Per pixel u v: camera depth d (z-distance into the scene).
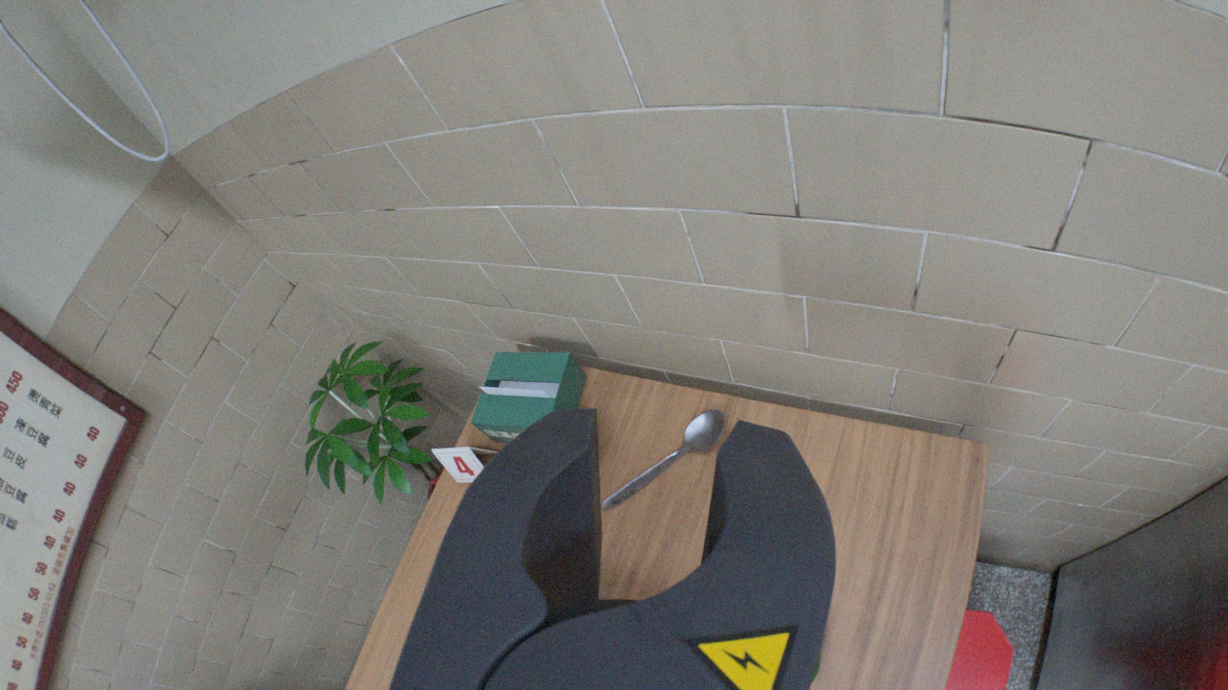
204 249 0.820
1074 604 0.697
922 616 0.430
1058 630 0.724
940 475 0.500
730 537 0.098
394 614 0.624
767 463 0.124
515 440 0.134
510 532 0.099
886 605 0.451
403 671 0.070
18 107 0.404
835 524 0.517
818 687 0.431
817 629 0.077
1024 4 0.171
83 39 0.446
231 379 0.917
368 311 1.020
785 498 0.109
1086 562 0.705
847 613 0.462
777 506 0.106
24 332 0.490
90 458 0.627
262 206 0.756
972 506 0.468
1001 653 0.555
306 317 1.070
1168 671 0.336
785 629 0.077
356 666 0.594
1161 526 0.480
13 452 0.479
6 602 0.423
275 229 0.826
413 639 0.076
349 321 1.154
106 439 0.659
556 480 0.118
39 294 0.522
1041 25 0.175
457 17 0.322
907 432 0.539
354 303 1.012
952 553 0.452
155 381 0.759
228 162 0.656
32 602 0.476
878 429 0.555
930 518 0.480
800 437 0.584
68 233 0.557
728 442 0.134
